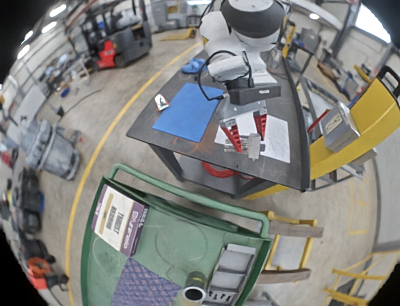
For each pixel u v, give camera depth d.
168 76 2.063
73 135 1.455
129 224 0.300
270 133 0.461
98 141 1.447
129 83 2.040
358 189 1.148
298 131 0.474
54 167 0.776
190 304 0.218
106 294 0.171
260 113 0.282
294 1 1.489
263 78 0.614
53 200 0.958
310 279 0.684
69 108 1.917
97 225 0.281
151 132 0.452
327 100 0.739
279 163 0.409
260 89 0.192
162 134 0.448
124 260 0.275
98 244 0.283
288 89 0.614
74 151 1.152
